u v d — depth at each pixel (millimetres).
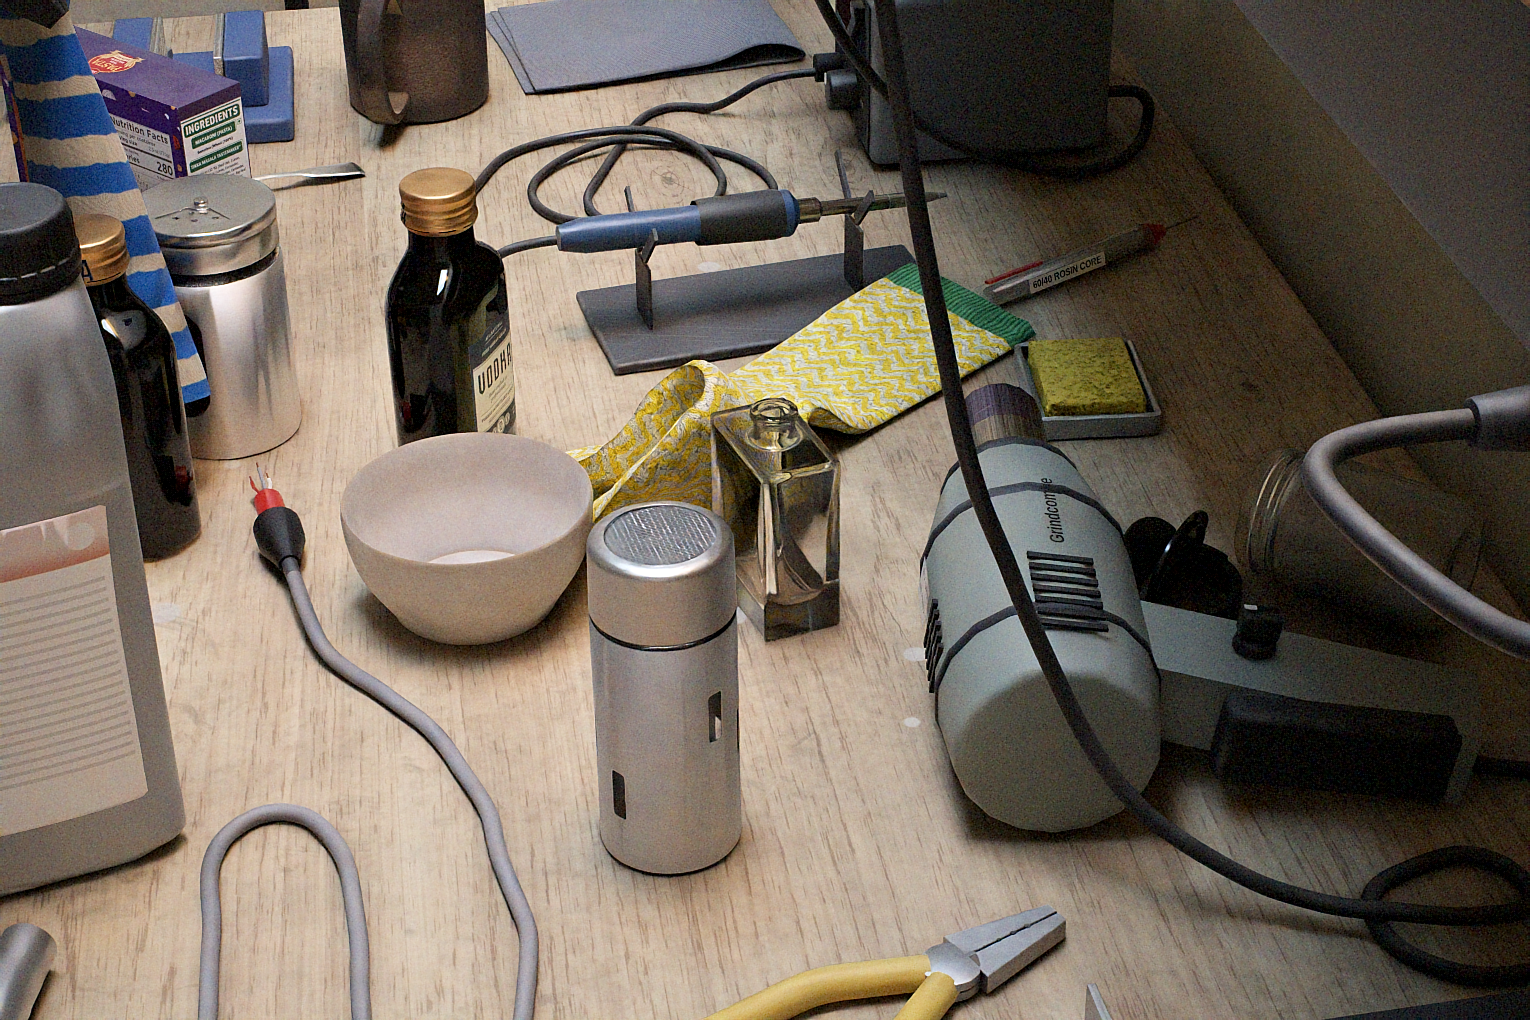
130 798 898
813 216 1236
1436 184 540
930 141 1389
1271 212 1364
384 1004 853
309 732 980
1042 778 903
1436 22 533
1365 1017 783
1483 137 515
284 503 1118
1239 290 1276
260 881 907
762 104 1477
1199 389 1193
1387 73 562
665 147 1428
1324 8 596
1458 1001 788
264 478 1136
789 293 1266
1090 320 1251
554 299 1276
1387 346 1217
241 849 922
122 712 880
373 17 1387
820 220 1348
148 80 1182
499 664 1015
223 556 1083
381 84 1397
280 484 1132
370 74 1395
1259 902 891
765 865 911
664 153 1421
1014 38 1365
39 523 831
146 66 1196
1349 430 396
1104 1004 787
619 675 865
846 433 1151
